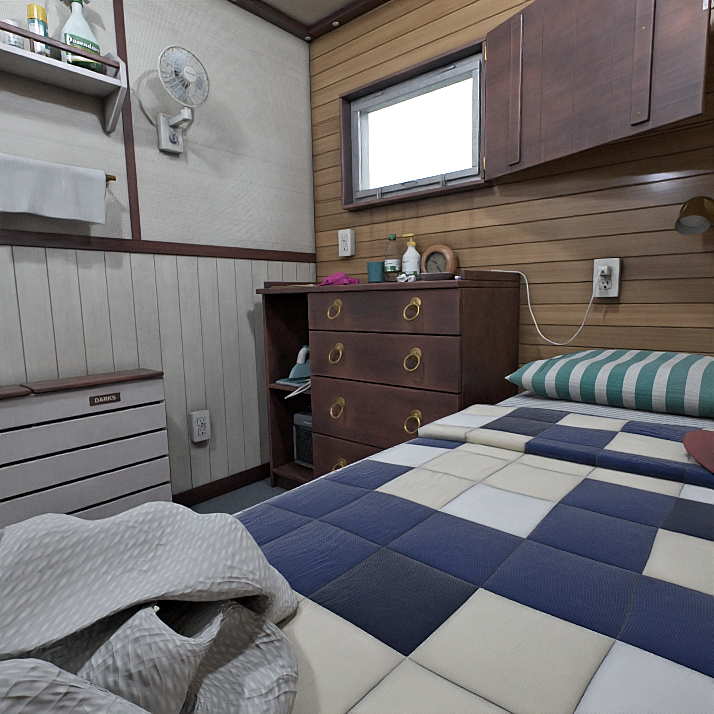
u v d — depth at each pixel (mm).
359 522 548
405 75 1826
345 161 2057
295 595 405
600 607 392
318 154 2222
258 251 2045
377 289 1523
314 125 2217
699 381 997
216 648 290
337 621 382
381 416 1586
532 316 1621
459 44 1715
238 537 328
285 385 1948
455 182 1776
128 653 234
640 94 1149
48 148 1442
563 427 858
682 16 1065
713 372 1015
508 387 1650
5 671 198
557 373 1198
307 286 1876
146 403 1687
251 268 2033
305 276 2268
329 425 1754
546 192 1577
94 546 302
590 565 452
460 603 401
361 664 336
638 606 392
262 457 2146
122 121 1597
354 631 370
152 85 1663
